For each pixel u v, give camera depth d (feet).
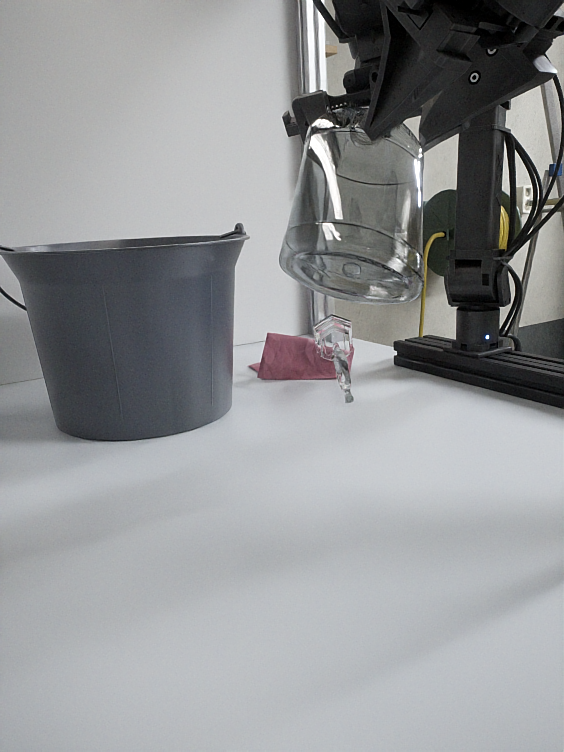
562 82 9.087
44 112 3.425
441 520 1.788
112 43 3.535
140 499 2.022
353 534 1.736
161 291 2.398
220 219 4.042
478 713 1.119
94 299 2.361
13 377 3.586
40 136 3.436
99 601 1.498
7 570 1.656
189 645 1.329
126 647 1.334
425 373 3.324
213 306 2.577
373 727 1.099
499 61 1.348
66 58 3.433
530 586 1.469
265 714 1.139
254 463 2.259
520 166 8.960
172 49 3.704
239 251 2.693
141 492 2.073
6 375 3.566
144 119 3.694
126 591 1.531
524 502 1.869
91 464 2.333
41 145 3.446
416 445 2.346
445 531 1.728
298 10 4.011
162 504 1.978
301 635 1.340
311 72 4.035
